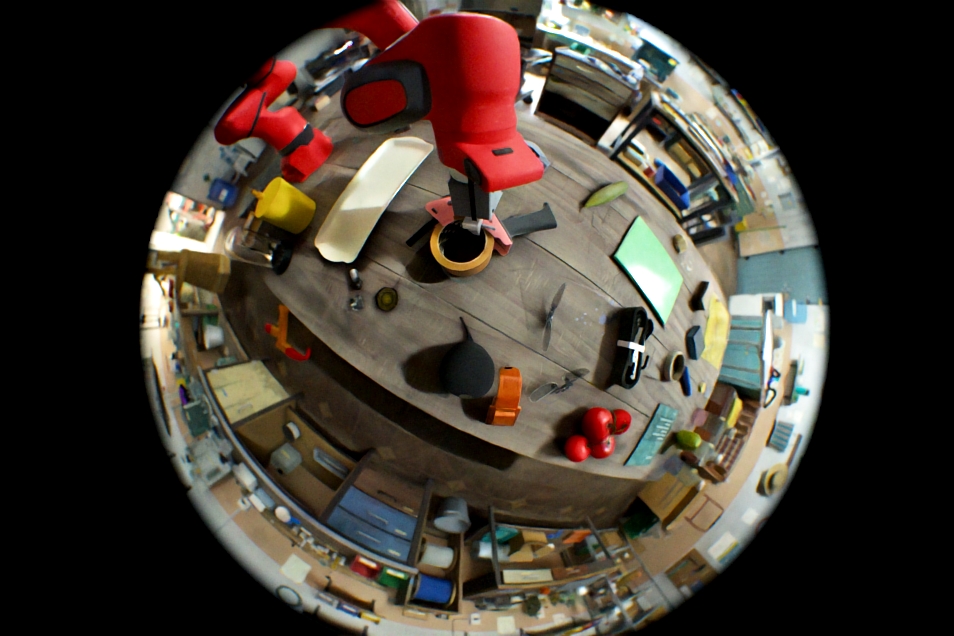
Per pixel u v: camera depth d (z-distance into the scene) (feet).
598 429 1.007
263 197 0.581
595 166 1.141
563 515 4.045
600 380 1.211
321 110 2.867
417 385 1.153
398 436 3.678
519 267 1.151
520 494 3.896
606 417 1.031
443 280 1.134
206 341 1.850
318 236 1.006
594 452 1.004
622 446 1.257
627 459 1.272
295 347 3.467
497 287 1.150
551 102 2.810
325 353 3.517
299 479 2.501
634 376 1.068
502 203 1.127
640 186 1.167
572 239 1.158
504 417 1.025
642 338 1.072
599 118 2.778
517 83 0.253
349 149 1.027
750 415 1.835
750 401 2.069
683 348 1.254
